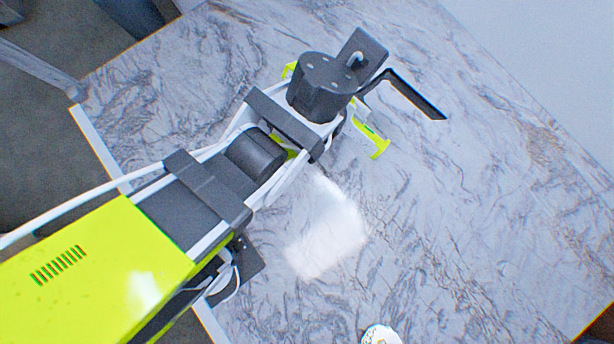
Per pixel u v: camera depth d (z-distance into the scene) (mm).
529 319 482
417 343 476
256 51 588
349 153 542
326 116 212
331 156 542
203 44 592
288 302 491
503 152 540
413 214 518
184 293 275
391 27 596
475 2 537
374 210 521
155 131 555
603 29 403
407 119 555
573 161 535
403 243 508
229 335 481
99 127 558
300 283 497
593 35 417
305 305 490
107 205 142
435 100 562
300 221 518
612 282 492
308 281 497
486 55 581
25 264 115
